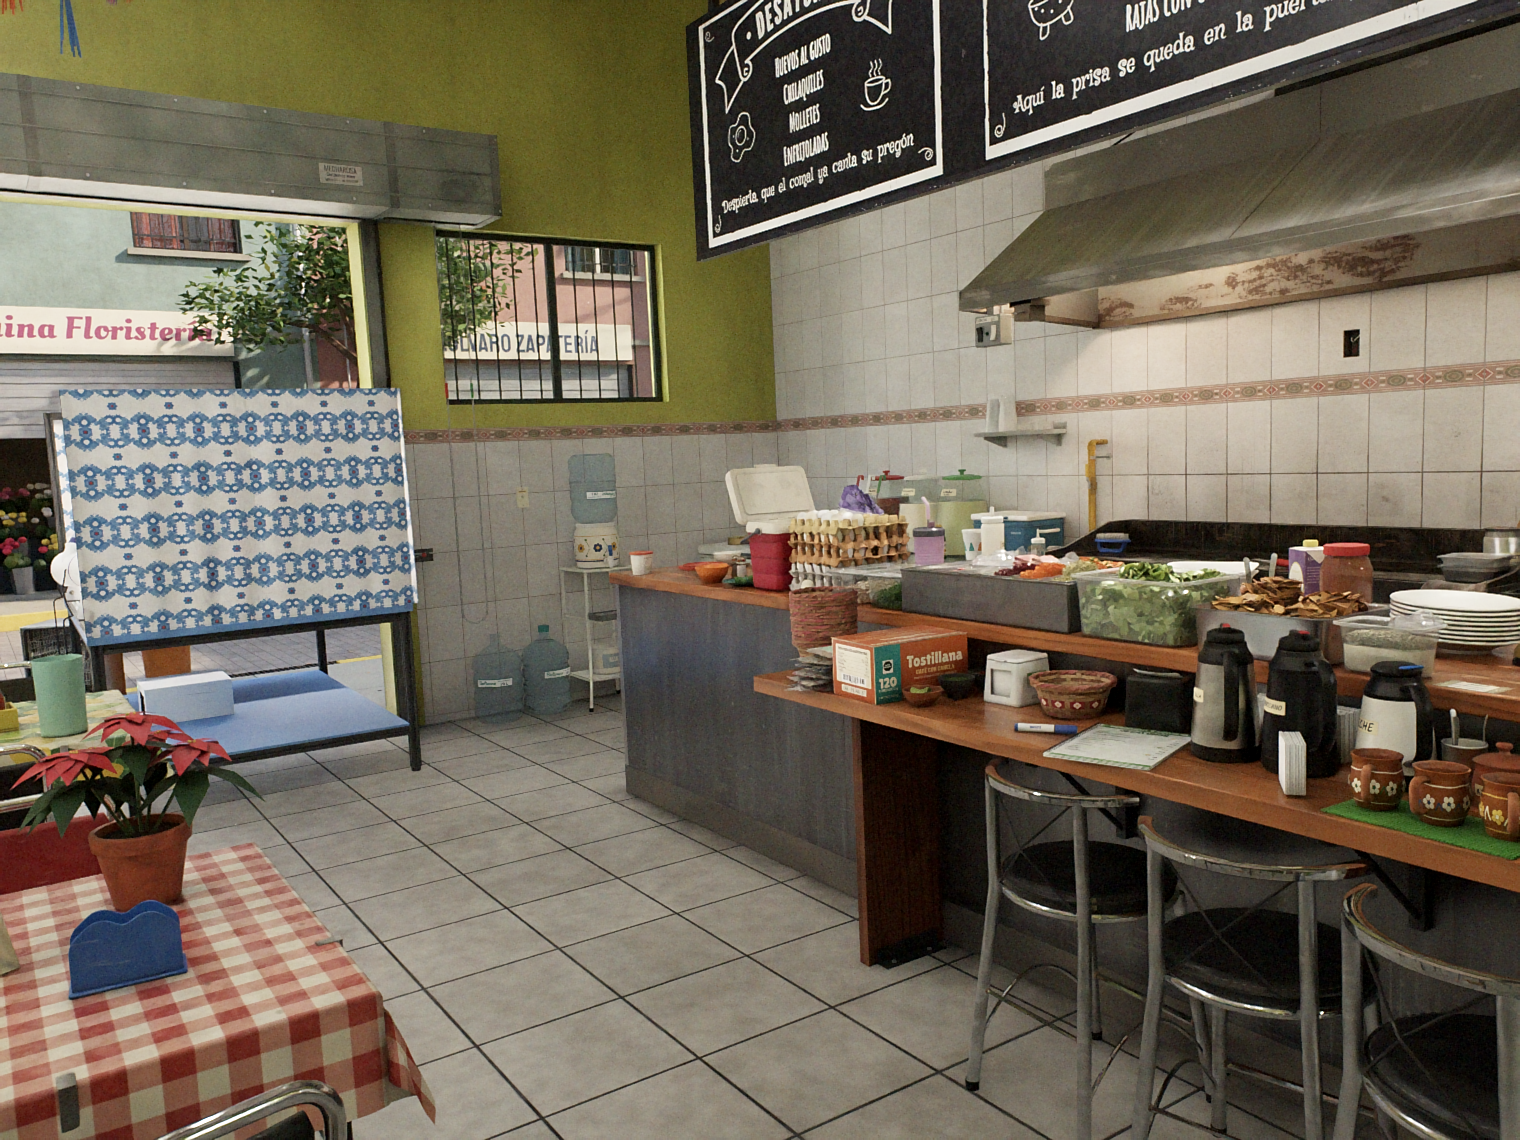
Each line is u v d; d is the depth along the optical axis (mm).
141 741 1842
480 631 6664
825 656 3145
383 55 6177
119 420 4777
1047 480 5841
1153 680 2584
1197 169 4604
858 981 3180
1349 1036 1770
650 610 4711
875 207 4215
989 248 6014
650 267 7212
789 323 7494
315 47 5987
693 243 7281
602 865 4162
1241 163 4420
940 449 6452
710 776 4441
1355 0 2770
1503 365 4103
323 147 5654
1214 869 1959
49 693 3156
